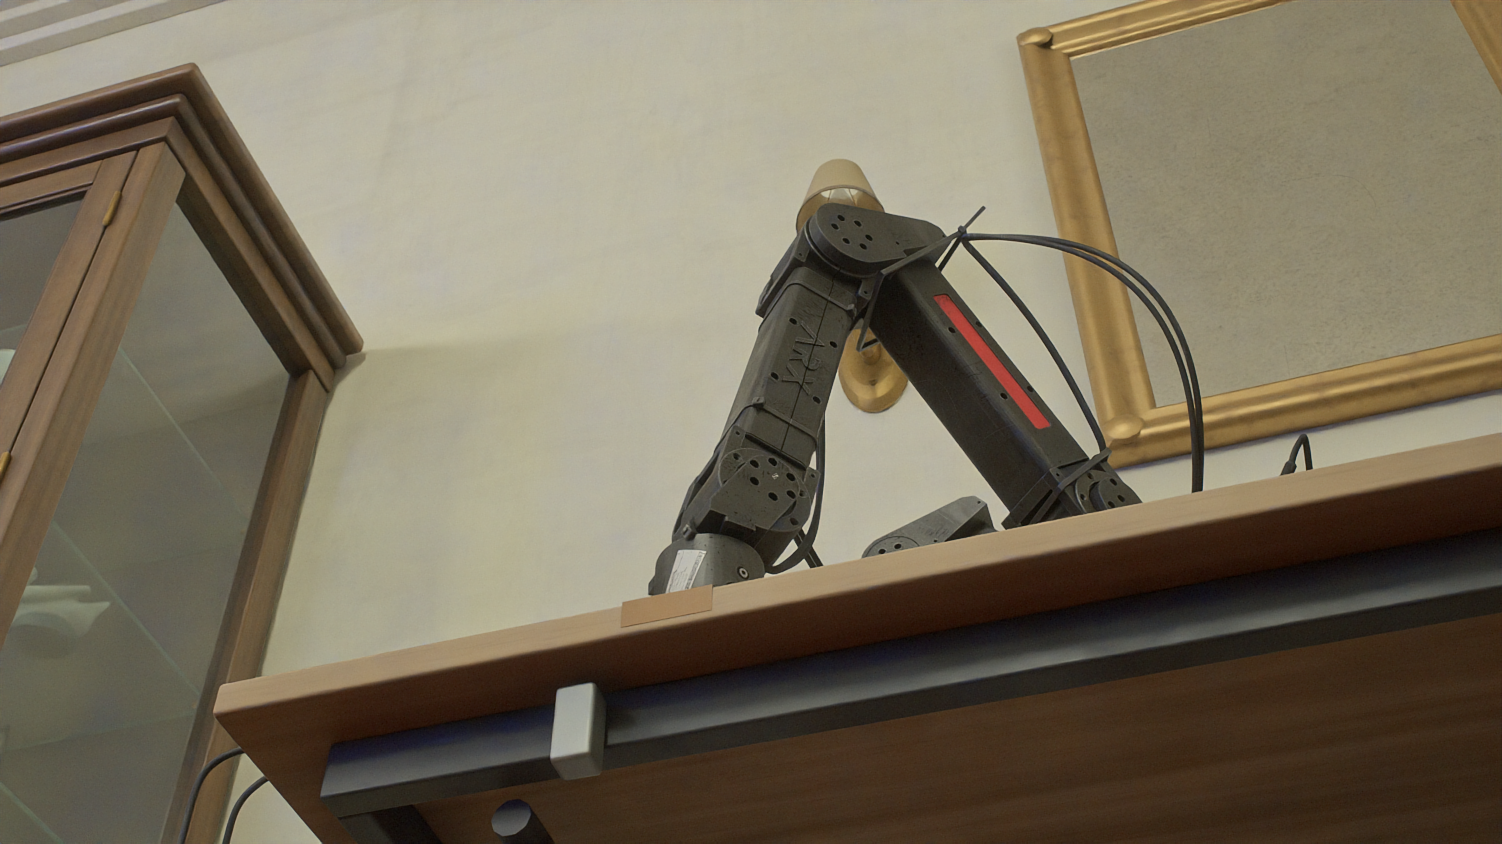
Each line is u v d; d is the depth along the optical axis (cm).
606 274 231.3
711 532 95.9
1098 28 230.0
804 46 255.0
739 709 86.4
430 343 232.7
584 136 256.5
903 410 196.3
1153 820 97.5
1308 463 107.3
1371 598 79.7
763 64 255.1
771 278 121.3
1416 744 92.2
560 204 246.1
